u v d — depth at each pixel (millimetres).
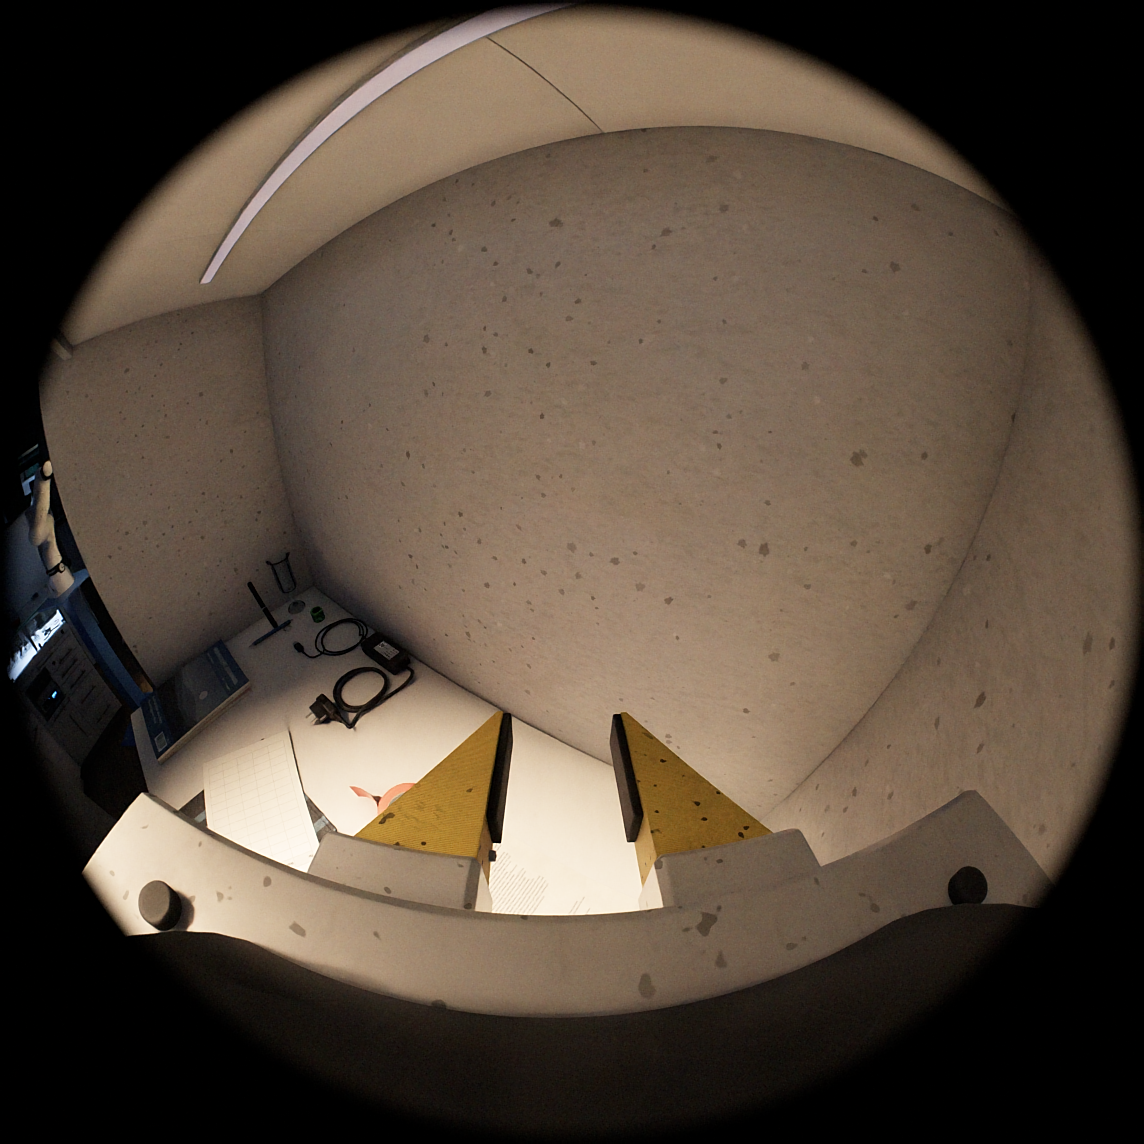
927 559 209
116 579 358
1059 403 68
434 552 504
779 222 154
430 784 63
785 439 236
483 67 68
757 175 137
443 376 355
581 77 84
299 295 402
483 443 373
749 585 305
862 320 164
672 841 52
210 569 583
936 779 143
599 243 221
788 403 222
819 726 329
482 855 52
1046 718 68
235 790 377
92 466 257
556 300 263
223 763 407
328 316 394
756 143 119
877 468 207
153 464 393
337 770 472
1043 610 90
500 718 86
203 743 425
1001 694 112
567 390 302
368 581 664
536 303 271
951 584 203
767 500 265
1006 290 77
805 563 270
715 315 216
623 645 411
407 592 598
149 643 449
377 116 96
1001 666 119
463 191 230
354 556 650
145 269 123
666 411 272
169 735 387
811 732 337
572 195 203
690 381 251
